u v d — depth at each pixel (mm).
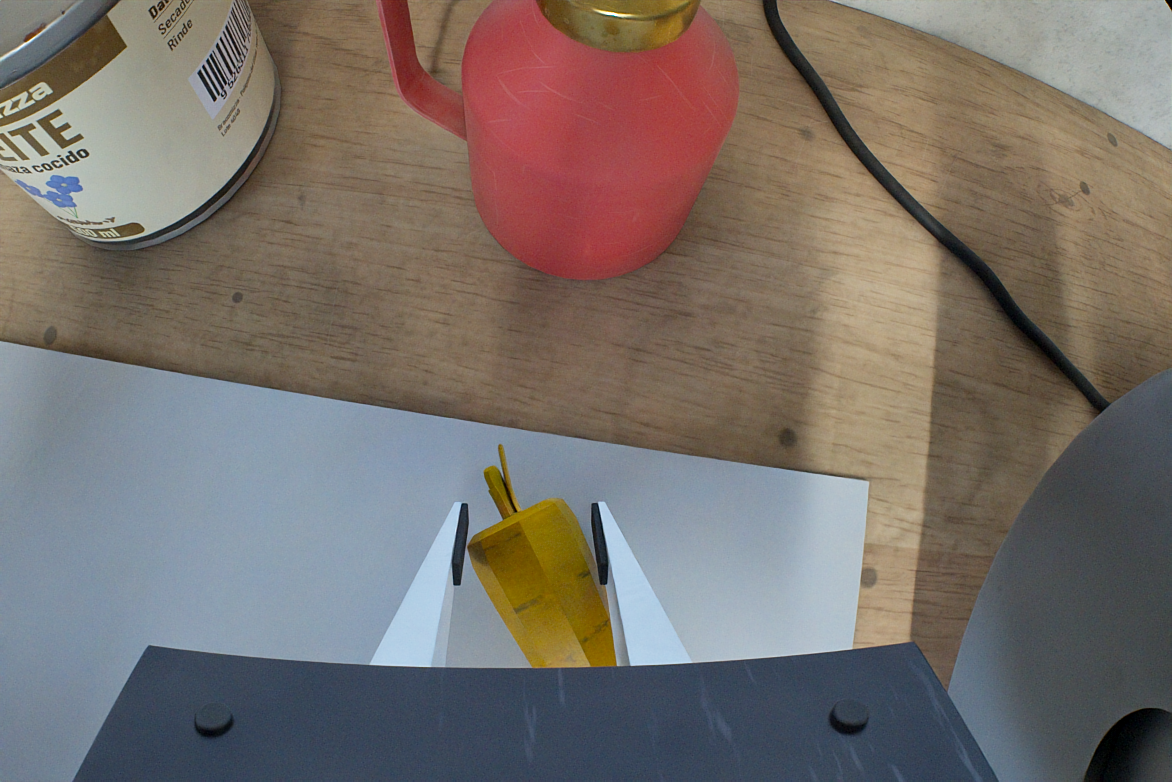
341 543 220
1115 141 284
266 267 240
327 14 265
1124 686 114
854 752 91
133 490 218
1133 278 266
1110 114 293
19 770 191
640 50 153
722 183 257
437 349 237
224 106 210
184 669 104
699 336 244
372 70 260
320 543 219
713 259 250
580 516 226
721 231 253
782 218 256
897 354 247
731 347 244
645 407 237
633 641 151
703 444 236
